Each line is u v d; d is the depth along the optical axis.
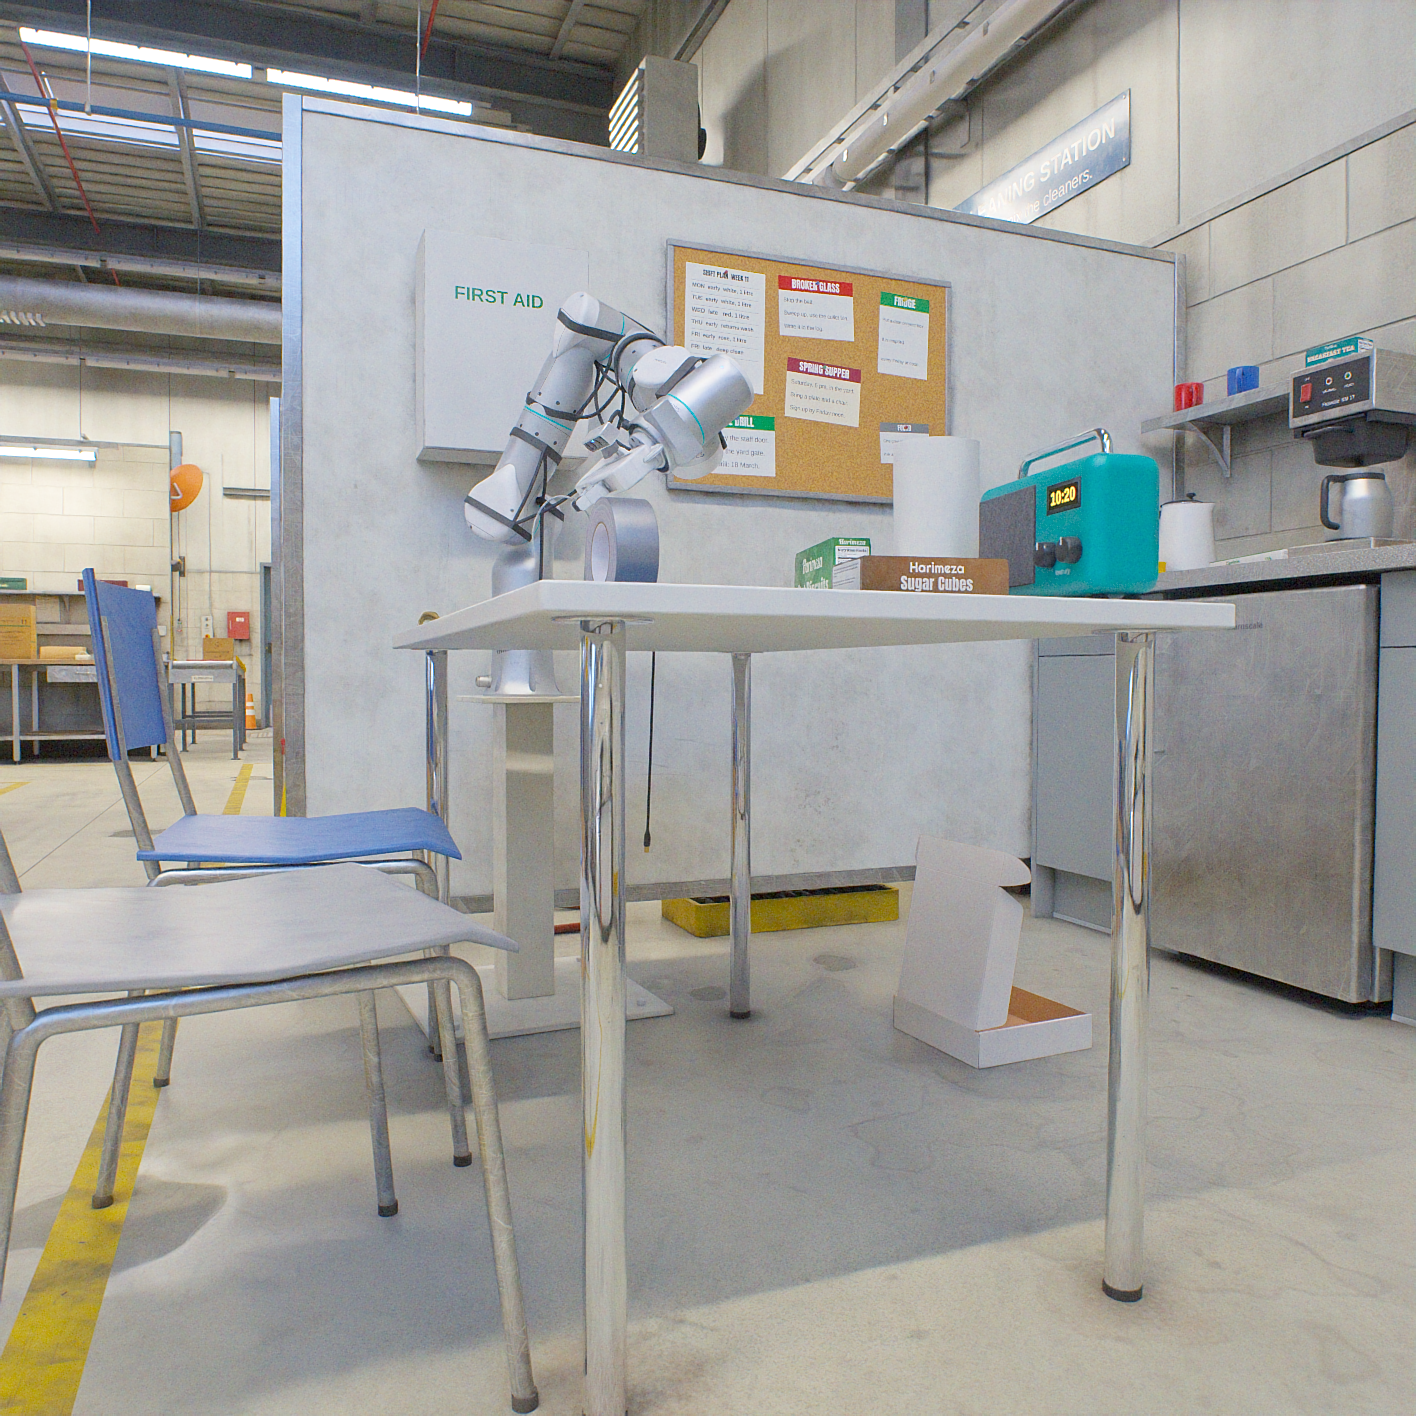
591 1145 0.946
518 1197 1.403
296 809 2.393
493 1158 0.978
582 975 0.949
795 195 2.779
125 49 7.475
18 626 8.308
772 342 2.748
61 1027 0.805
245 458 14.036
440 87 8.297
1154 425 3.096
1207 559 2.831
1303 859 2.194
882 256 2.874
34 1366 1.040
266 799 5.987
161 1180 1.439
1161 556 2.883
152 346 13.574
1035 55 3.891
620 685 0.939
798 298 2.768
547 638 1.449
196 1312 1.137
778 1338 1.100
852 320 2.825
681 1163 1.504
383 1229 1.317
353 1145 1.556
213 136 10.145
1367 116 2.697
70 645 9.056
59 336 13.232
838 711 2.869
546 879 2.251
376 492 2.438
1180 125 3.268
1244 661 2.327
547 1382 1.029
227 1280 1.200
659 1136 1.594
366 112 2.397
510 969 2.224
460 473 2.502
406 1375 1.037
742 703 2.129
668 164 2.650
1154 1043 1.997
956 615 0.994
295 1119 1.646
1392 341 2.651
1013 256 3.021
